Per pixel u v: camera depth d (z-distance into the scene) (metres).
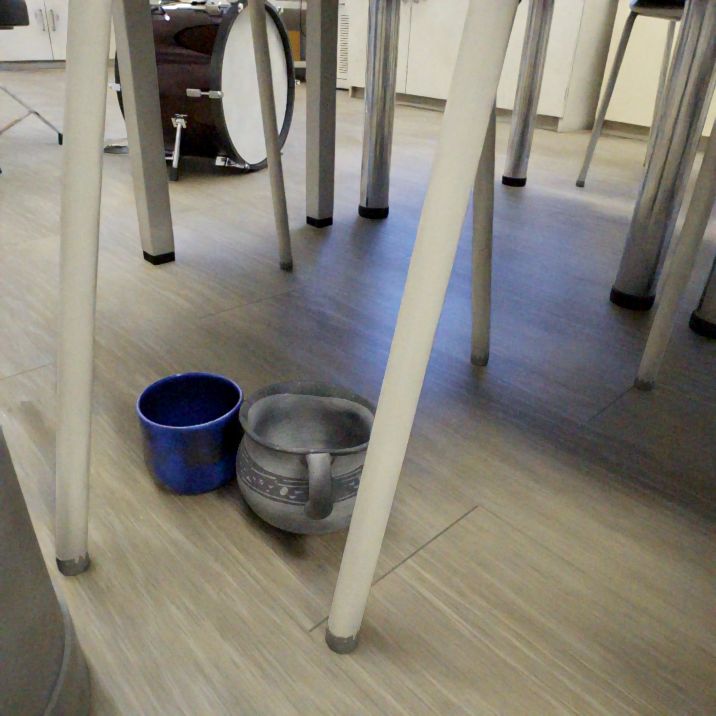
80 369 0.365
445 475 0.538
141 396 0.489
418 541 0.468
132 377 0.657
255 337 0.753
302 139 2.020
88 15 0.294
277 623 0.397
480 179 0.593
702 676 0.374
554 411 0.637
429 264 0.289
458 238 0.291
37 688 0.278
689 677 0.374
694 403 0.663
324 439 0.531
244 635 0.388
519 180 1.541
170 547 0.450
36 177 1.425
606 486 0.534
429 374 0.693
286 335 0.761
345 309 0.838
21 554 0.266
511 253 1.081
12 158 1.602
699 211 0.553
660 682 0.370
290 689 0.358
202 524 0.472
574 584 0.437
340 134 2.146
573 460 0.565
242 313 0.811
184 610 0.402
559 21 2.302
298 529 0.436
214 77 1.319
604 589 0.433
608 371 0.718
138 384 0.645
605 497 0.521
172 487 0.484
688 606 0.422
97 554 0.440
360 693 0.358
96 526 0.464
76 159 0.318
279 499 0.423
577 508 0.508
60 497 0.396
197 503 0.492
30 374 0.653
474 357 0.712
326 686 0.360
